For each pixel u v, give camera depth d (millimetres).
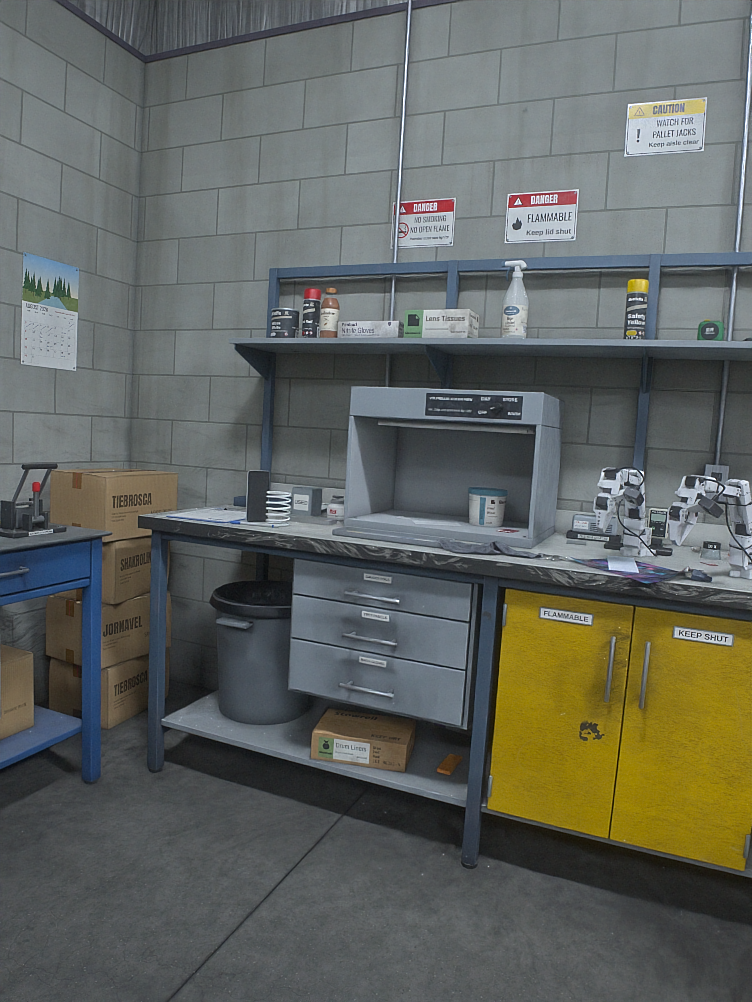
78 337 2926
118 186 3041
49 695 2781
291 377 2911
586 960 1612
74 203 2831
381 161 2690
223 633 2402
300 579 2112
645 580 1674
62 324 2839
